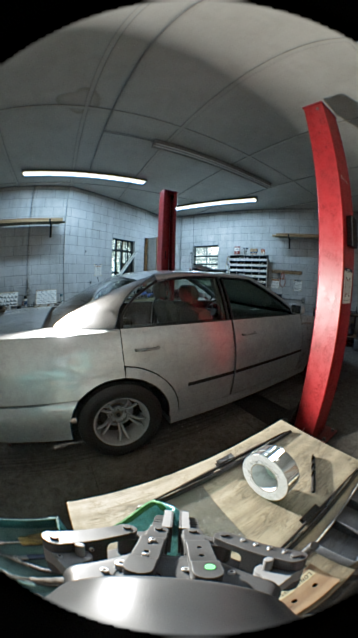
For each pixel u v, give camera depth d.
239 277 2.127
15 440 1.008
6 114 1.028
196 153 2.773
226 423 1.978
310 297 5.166
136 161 3.026
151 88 1.376
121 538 0.073
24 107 1.077
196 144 2.568
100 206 4.447
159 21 0.430
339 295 1.366
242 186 4.033
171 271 1.924
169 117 1.924
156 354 1.491
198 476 0.467
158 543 0.067
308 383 1.619
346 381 2.722
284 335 2.266
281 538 0.275
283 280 5.438
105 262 4.892
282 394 2.513
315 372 1.563
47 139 1.898
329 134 1.133
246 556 0.064
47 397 1.108
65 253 3.899
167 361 1.530
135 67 1.011
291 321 2.366
